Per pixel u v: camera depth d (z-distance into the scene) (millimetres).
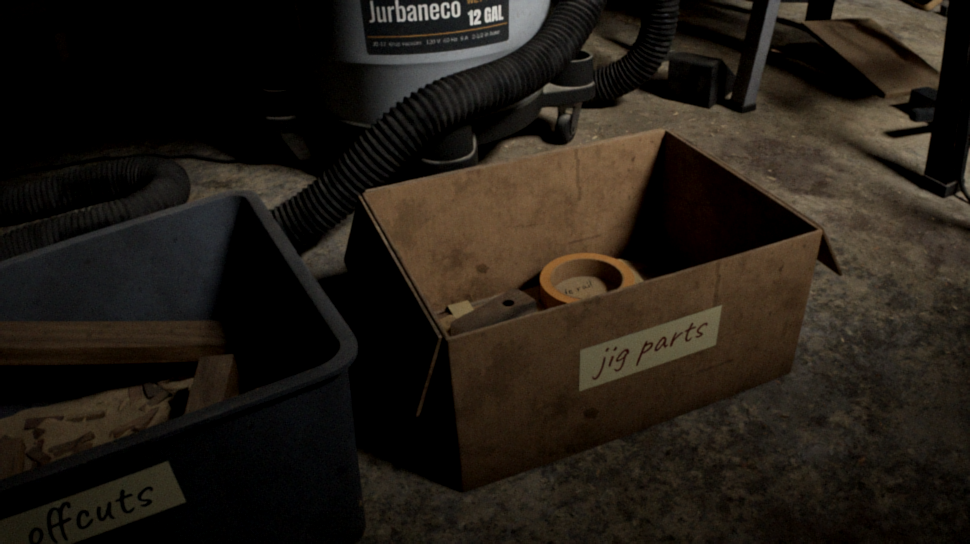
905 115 1336
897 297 847
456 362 558
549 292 806
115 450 412
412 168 1187
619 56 1648
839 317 821
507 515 613
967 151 1044
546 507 618
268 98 1110
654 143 859
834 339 788
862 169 1140
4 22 1313
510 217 830
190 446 449
